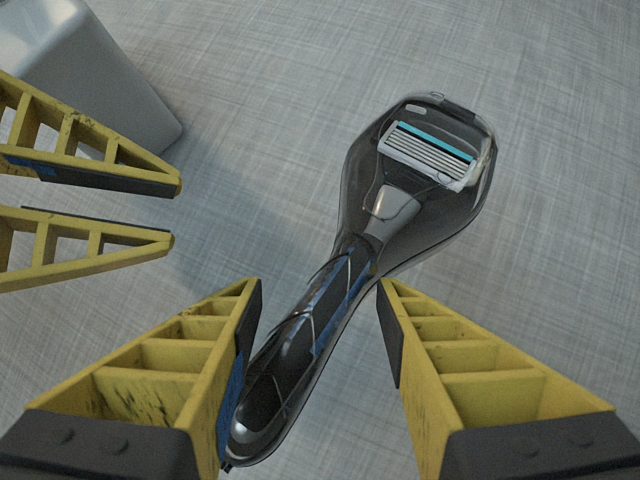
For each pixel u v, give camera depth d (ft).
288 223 1.121
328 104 1.204
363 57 1.236
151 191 0.418
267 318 1.060
